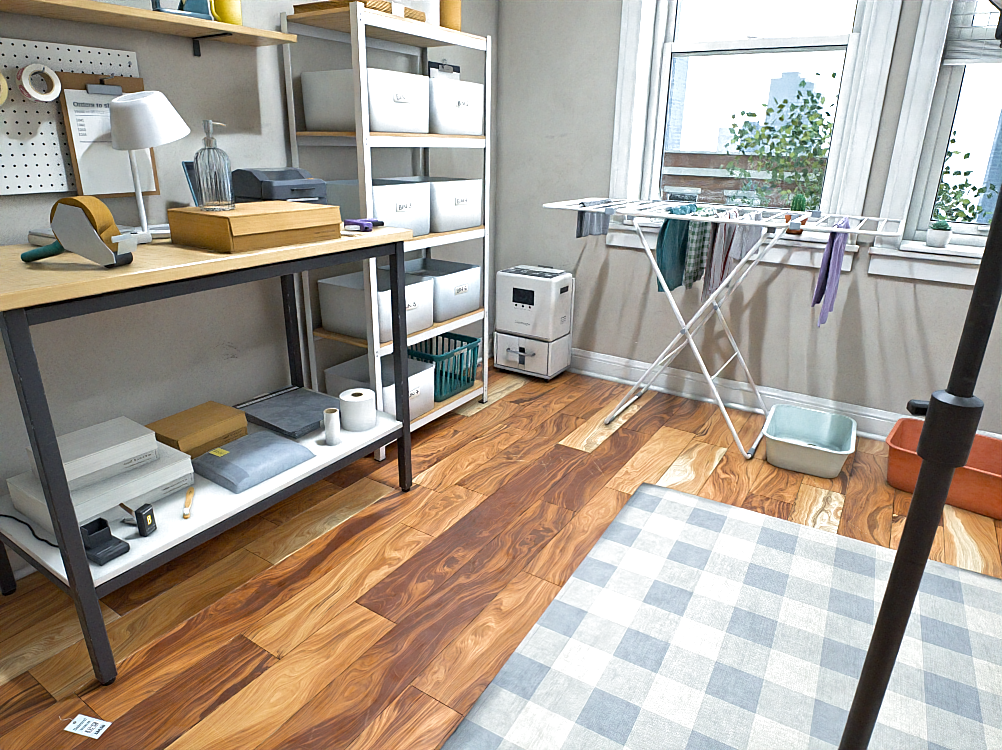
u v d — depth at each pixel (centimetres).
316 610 162.6
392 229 189.3
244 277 147.5
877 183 241.1
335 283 245.3
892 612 58.3
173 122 160.9
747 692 139.6
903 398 257.1
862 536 197.9
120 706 132.8
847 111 253.4
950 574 179.6
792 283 268.2
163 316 194.4
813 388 275.5
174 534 147.1
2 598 163.0
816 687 141.0
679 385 307.9
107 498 148.7
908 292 245.7
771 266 270.9
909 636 156.2
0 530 148.4
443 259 308.3
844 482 230.3
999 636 156.1
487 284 276.8
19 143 151.7
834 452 225.0
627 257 305.4
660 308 303.6
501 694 138.3
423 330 245.6
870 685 61.4
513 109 315.8
